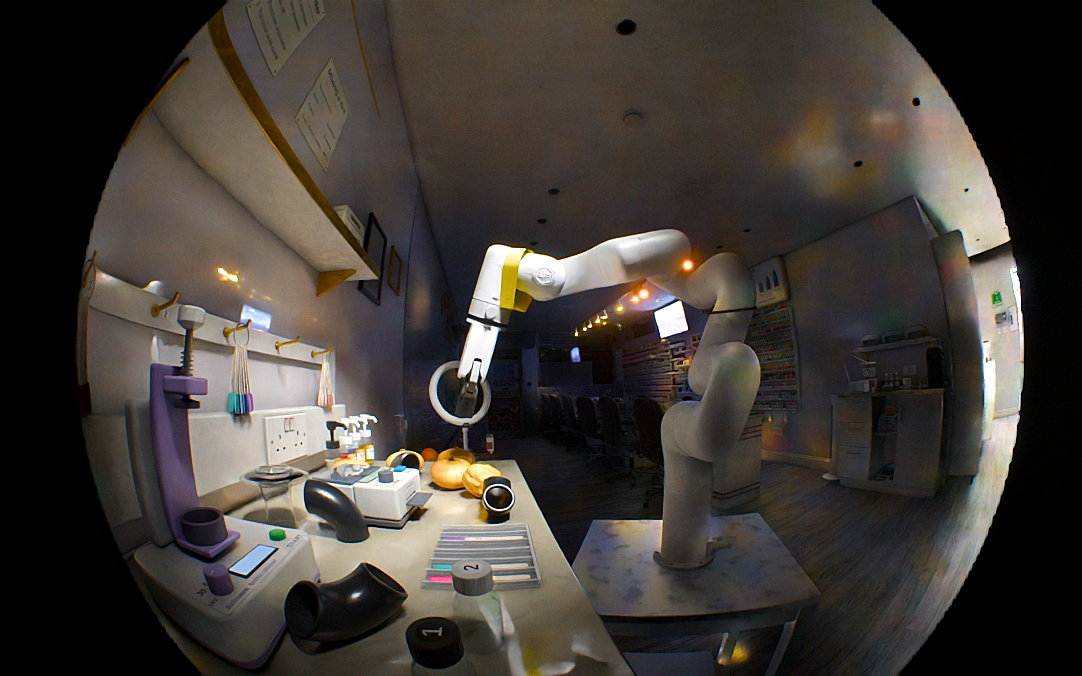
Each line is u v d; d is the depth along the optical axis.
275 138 0.244
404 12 0.659
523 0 0.699
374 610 0.163
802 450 2.762
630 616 0.357
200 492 0.207
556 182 2.023
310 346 0.628
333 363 0.780
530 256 0.531
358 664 0.122
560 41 0.914
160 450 0.107
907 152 0.887
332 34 0.393
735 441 0.430
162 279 0.184
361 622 0.151
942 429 1.002
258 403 0.424
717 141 1.476
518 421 7.660
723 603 0.337
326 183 0.634
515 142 1.591
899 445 1.370
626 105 1.293
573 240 2.974
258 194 0.325
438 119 1.330
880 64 0.441
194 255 0.243
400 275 1.571
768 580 0.357
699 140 1.496
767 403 3.320
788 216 2.189
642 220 2.559
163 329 0.190
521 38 0.891
